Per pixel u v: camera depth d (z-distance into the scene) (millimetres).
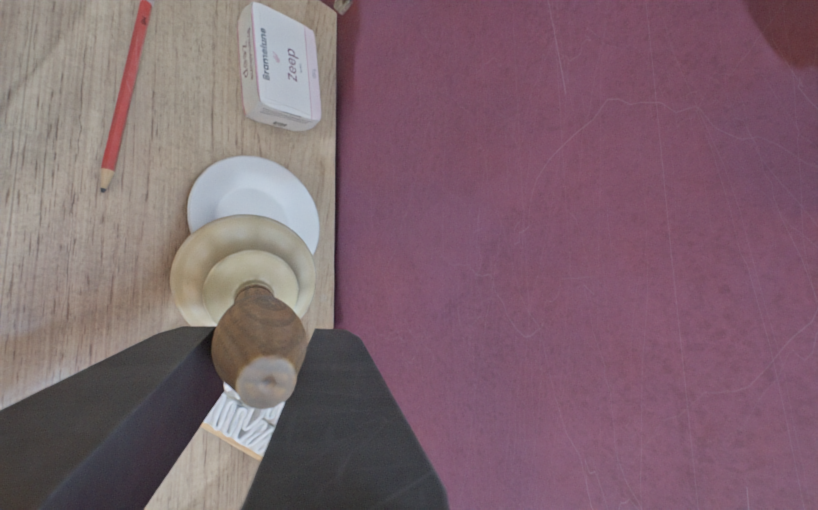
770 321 157
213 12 300
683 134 183
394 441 71
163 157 265
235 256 167
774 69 161
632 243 196
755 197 163
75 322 223
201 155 284
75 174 229
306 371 91
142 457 78
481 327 260
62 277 221
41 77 221
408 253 318
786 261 155
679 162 184
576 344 213
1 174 206
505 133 257
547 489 219
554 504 216
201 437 268
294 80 314
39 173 217
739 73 170
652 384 185
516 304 242
